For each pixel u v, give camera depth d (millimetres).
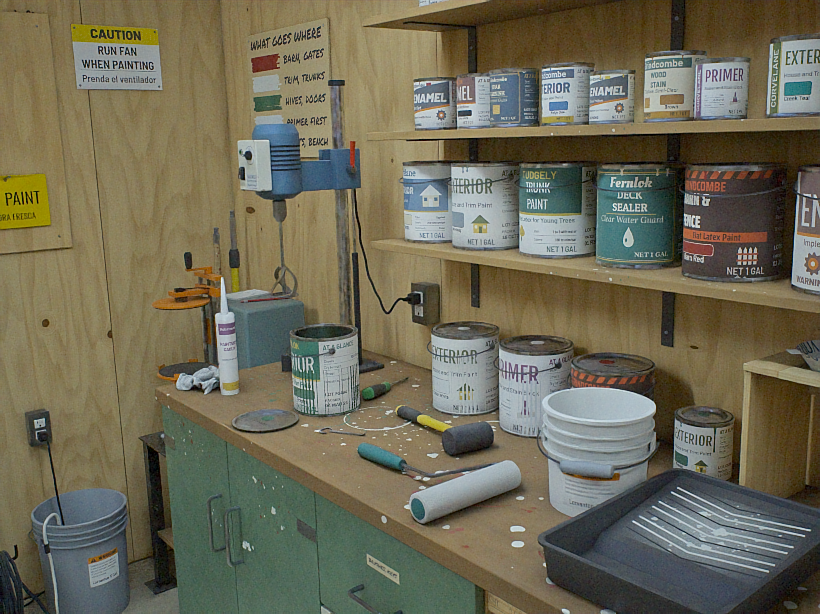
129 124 2955
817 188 1278
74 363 2948
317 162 2289
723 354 1677
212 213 3195
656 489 1455
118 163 2950
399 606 1527
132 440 3120
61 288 2887
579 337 1966
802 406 1506
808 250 1305
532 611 1231
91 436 3021
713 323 1685
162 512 2972
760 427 1431
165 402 2267
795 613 1159
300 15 2695
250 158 2156
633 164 1563
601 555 1324
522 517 1472
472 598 1356
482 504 1528
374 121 2468
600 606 1190
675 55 1482
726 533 1306
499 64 2043
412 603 1493
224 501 2079
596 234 1670
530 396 1834
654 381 1676
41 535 2731
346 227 2378
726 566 1228
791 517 1327
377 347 2620
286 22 2766
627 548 1308
